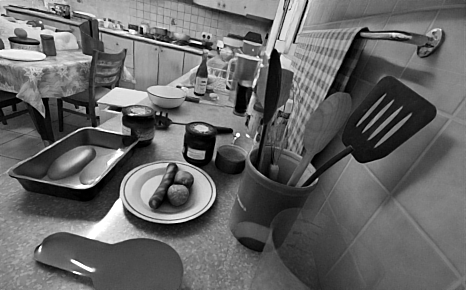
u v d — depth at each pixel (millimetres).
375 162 297
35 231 336
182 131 734
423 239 208
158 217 387
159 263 321
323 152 461
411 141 248
